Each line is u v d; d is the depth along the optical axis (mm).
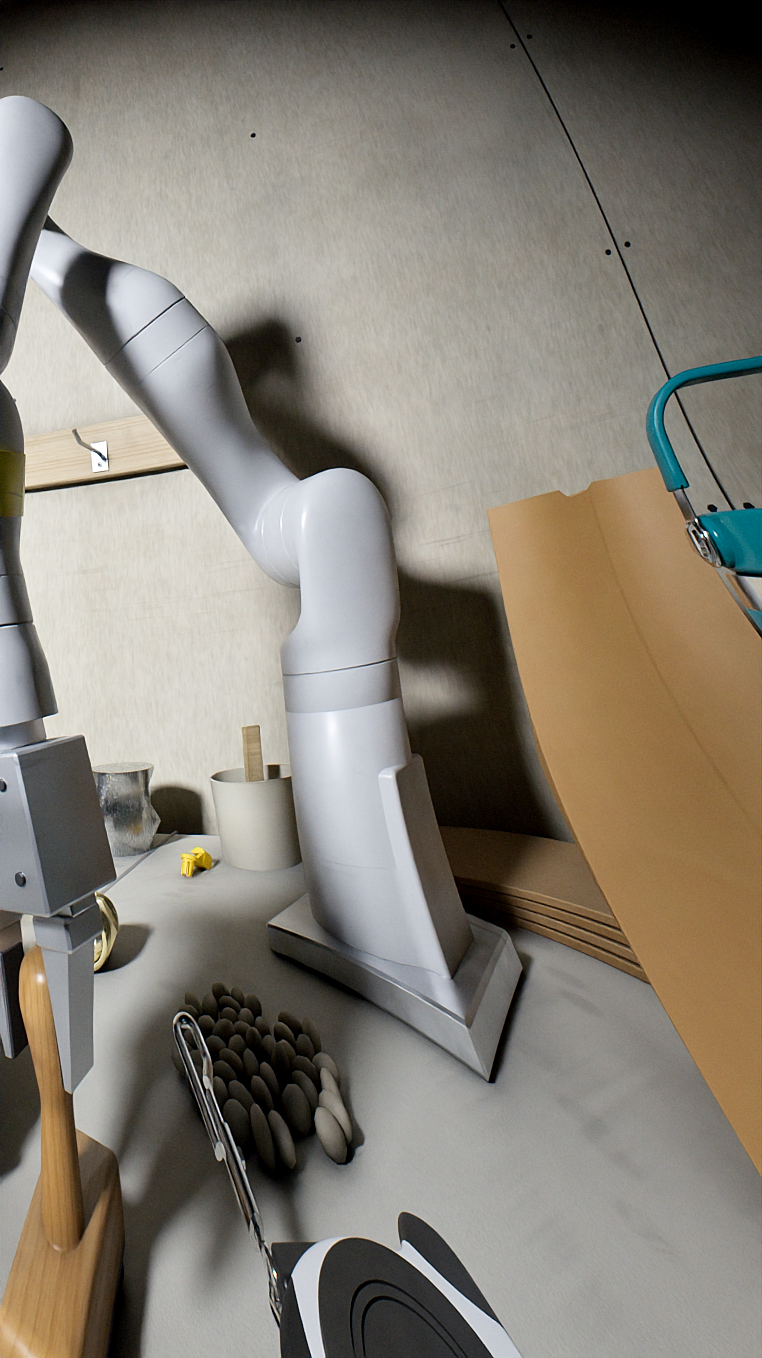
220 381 595
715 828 327
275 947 391
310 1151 288
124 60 1266
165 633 795
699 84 744
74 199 1179
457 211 861
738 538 214
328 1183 279
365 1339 210
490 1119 310
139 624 816
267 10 1163
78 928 258
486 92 908
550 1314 264
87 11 1368
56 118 697
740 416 587
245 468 599
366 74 1019
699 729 341
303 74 1074
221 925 425
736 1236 301
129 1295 249
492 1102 317
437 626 650
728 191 679
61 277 650
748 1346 275
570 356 708
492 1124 309
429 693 619
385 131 964
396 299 854
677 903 324
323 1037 333
